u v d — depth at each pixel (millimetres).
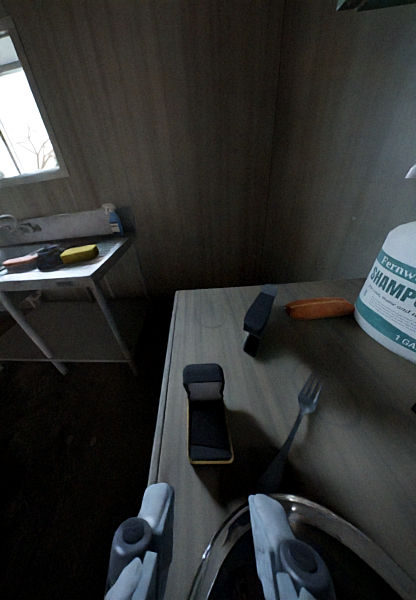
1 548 506
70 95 827
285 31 669
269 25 681
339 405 200
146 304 1320
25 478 646
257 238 1143
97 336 1074
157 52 739
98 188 1040
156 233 1164
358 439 172
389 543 119
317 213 609
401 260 220
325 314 309
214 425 182
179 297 438
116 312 1270
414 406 182
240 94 796
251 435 186
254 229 1115
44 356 971
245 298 405
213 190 1014
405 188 339
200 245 1190
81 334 1102
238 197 1025
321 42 503
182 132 883
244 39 706
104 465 664
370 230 421
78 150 945
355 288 386
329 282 418
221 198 1033
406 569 110
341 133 475
